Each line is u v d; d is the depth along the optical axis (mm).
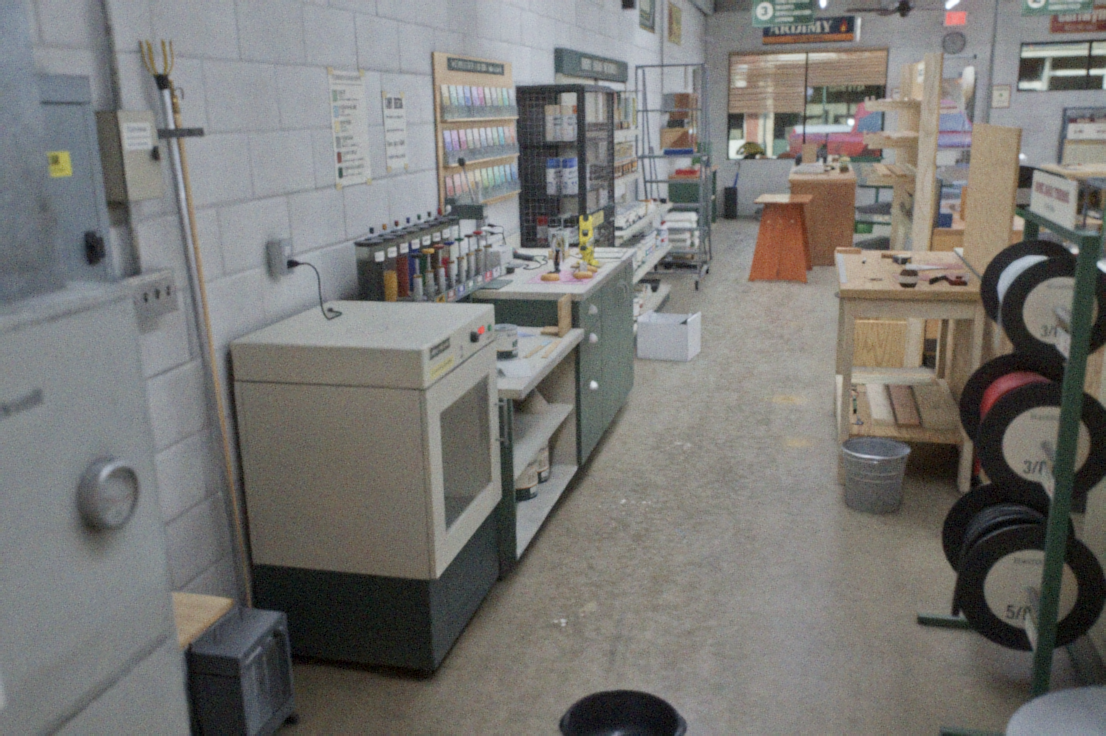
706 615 3403
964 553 2948
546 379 4481
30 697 1391
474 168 4992
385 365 2811
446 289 3908
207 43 2793
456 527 3098
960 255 5177
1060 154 14042
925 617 3299
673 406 5800
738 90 15129
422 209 4389
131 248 2478
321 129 3466
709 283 9831
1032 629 2623
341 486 2945
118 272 2472
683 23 12635
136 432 1590
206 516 2883
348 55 3638
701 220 9225
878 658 3114
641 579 3675
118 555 1559
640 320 6956
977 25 14164
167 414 2686
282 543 3048
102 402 1510
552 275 4655
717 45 15088
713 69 15188
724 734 2755
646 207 7830
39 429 1387
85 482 1471
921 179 6210
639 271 7457
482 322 3271
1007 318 2602
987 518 2937
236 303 2988
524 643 3252
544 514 4012
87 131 2209
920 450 4966
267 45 3099
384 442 2873
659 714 2706
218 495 2938
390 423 2853
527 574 3737
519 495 4125
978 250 4640
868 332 6520
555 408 4418
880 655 3130
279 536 3044
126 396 1563
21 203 1449
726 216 15407
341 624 3069
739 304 8749
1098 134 13747
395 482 2897
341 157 3612
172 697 1711
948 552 3145
